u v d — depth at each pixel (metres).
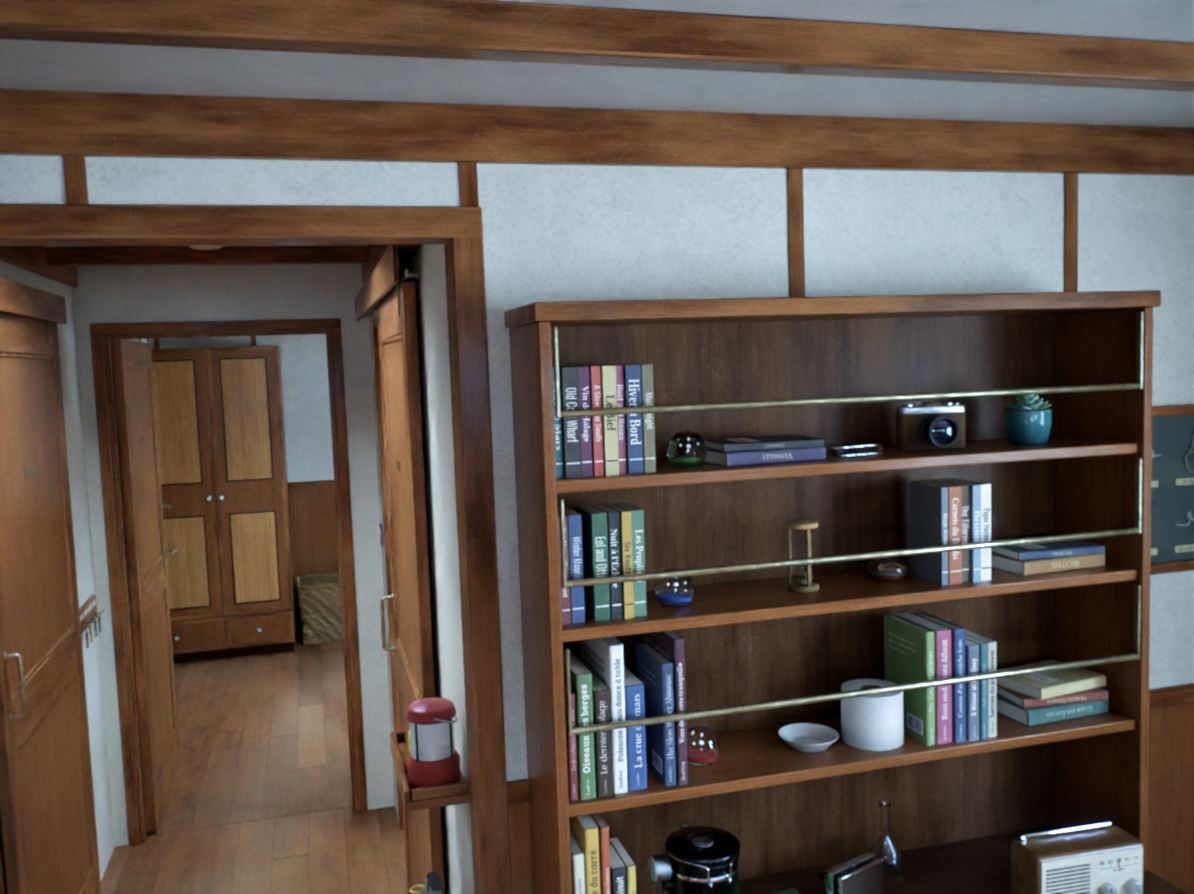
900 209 1.983
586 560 1.710
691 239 1.874
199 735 5.175
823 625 1.992
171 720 4.693
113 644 3.920
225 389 6.411
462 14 1.233
